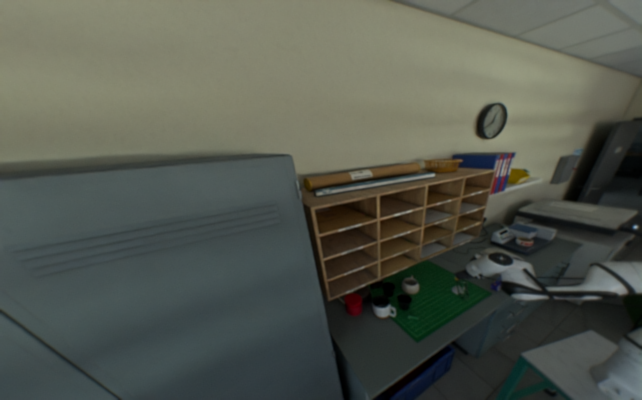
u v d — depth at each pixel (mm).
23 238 293
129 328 404
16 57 487
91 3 508
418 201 932
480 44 1139
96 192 311
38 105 527
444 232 1112
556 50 1473
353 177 919
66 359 376
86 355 386
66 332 358
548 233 1609
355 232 953
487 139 1454
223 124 725
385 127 1048
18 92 506
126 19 542
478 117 1362
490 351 1528
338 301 1183
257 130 781
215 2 606
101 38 534
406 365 823
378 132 1039
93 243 329
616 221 1567
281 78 755
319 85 826
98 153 608
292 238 504
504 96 1409
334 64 823
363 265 878
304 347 683
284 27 704
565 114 1942
